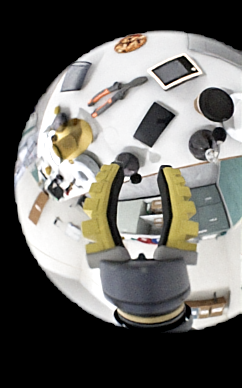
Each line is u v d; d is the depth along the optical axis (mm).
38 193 722
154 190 1830
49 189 352
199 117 192
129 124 214
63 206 1558
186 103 170
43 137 149
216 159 160
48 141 183
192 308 342
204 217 1207
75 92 92
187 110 183
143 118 193
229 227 946
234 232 846
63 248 1003
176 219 54
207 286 693
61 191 487
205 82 118
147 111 180
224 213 1118
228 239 1040
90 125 200
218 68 73
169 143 254
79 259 1328
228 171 922
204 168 1387
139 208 1748
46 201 937
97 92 126
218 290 551
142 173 340
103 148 266
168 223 52
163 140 249
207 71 91
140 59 73
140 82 121
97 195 50
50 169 317
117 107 175
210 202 1337
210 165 1336
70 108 129
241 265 471
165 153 278
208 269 931
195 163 296
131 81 117
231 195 932
